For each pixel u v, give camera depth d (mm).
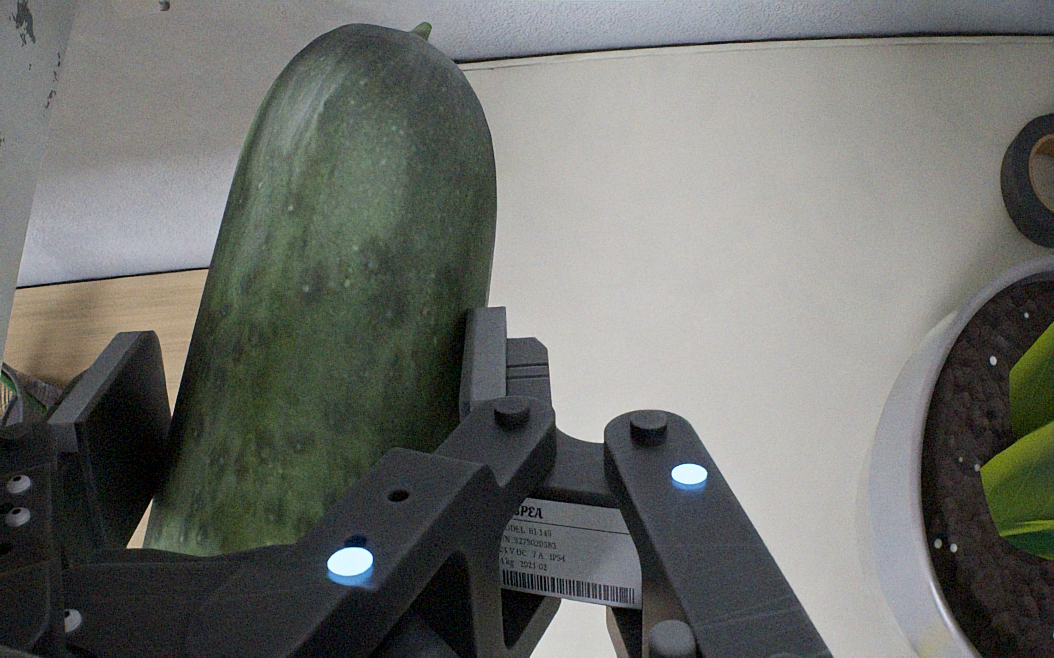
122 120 583
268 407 162
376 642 99
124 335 178
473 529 117
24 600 92
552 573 138
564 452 142
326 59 176
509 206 529
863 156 519
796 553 488
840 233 513
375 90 172
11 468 134
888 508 383
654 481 123
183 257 813
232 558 117
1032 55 521
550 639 490
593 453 141
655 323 513
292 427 161
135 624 105
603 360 511
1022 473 324
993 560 362
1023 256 503
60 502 129
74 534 146
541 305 519
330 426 163
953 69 523
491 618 124
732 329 509
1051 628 356
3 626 89
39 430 144
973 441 371
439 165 174
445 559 111
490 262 190
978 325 381
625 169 527
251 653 85
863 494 437
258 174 175
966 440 371
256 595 93
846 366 501
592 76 538
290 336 164
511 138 535
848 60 528
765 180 521
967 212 509
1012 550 361
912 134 519
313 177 170
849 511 489
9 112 325
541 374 164
